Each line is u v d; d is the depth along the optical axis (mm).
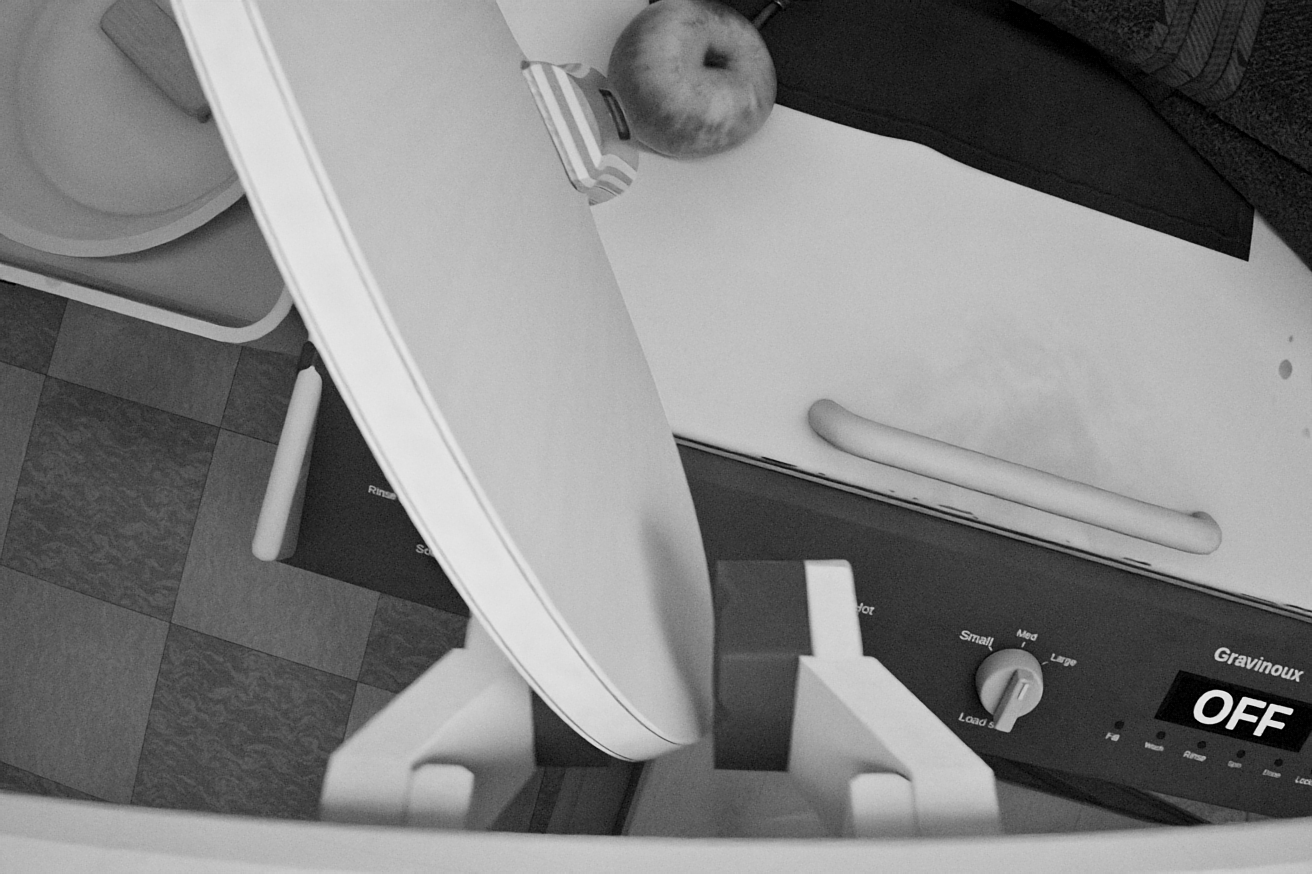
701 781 773
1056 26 697
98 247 966
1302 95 590
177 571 1600
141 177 1067
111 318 1605
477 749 144
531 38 680
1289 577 695
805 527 686
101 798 1583
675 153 648
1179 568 692
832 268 685
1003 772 1238
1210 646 700
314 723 1604
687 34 618
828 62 688
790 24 688
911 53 691
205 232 1073
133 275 1068
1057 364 691
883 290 686
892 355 685
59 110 1065
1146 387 693
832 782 148
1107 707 721
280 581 1608
